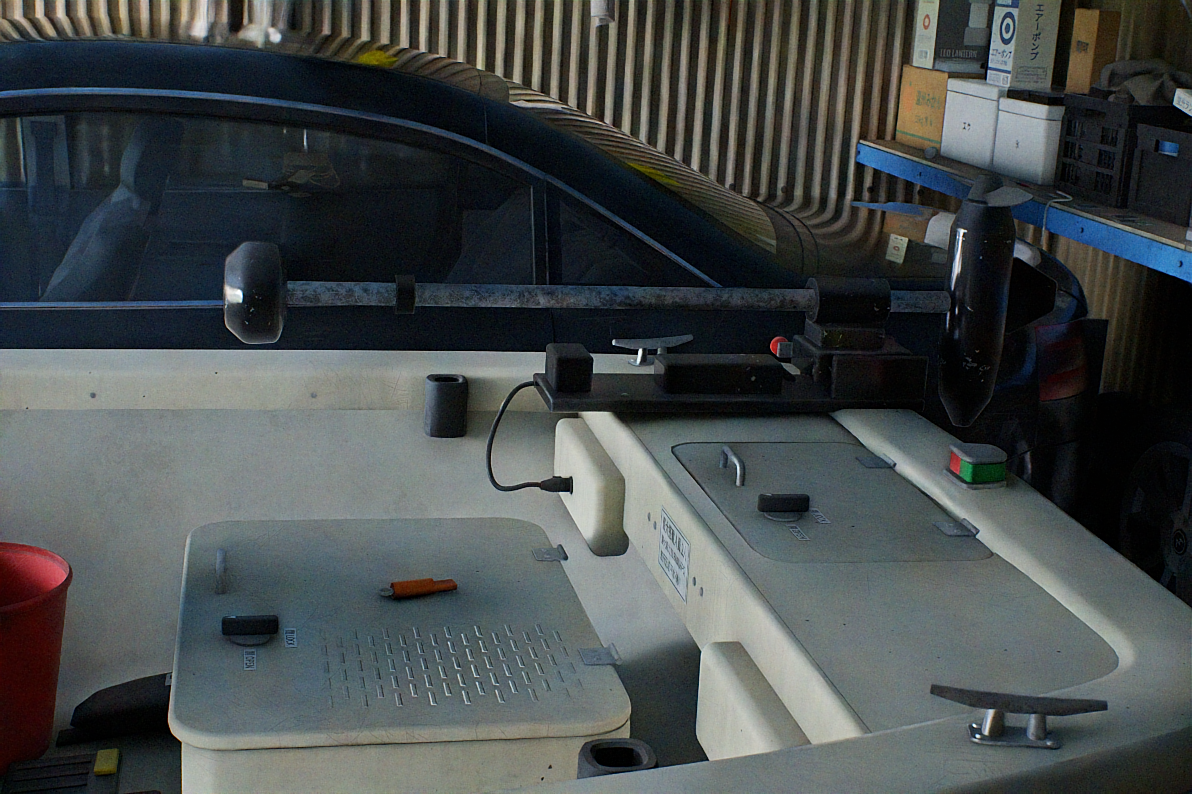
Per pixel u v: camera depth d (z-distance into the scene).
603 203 3.581
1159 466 4.237
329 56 3.658
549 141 3.611
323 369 2.375
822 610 1.544
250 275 1.999
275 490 2.368
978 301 2.229
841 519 1.798
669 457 1.994
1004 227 2.211
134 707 2.131
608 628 2.256
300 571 1.899
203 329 3.350
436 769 1.554
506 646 1.724
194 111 3.448
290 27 5.484
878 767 1.239
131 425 2.356
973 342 2.243
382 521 2.080
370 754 1.537
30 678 2.059
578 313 3.515
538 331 3.481
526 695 1.612
